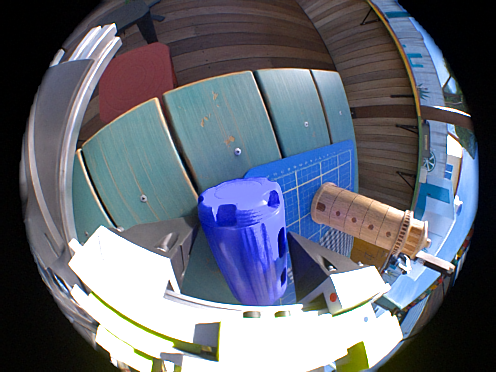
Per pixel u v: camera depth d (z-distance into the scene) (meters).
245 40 0.754
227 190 0.108
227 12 0.614
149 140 0.102
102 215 0.087
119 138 0.088
